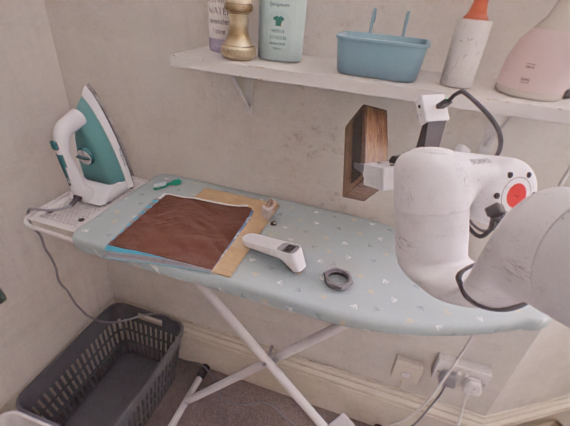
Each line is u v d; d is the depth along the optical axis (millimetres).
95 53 968
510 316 666
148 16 874
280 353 1036
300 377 1340
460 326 643
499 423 1194
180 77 926
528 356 1024
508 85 597
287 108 879
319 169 931
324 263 757
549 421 1238
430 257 375
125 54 942
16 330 1084
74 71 1017
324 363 1293
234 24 668
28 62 937
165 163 1076
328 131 875
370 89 620
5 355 1067
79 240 769
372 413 1312
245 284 690
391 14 719
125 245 755
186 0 828
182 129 1000
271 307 1237
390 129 828
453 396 1176
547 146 747
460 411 1193
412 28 720
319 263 756
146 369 1470
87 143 872
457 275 299
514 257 235
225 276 703
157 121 1013
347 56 627
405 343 1129
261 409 1369
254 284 691
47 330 1197
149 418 1311
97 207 916
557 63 549
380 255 793
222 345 1397
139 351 1542
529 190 383
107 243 763
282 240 815
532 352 1016
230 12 657
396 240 406
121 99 1014
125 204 896
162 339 1437
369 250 806
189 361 1491
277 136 922
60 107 1056
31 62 945
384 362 1198
